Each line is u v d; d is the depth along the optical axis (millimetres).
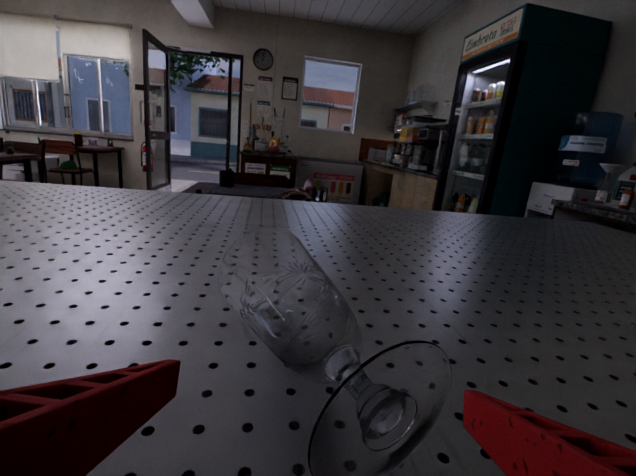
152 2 4368
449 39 3879
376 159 4751
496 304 347
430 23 4326
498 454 69
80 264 340
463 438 174
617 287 438
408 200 3354
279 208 735
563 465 51
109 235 439
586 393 218
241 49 4665
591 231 860
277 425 171
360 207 855
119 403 62
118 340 225
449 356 247
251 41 4651
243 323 263
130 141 4824
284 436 165
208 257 398
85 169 4213
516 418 64
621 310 362
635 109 1770
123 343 223
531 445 59
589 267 520
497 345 268
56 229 441
